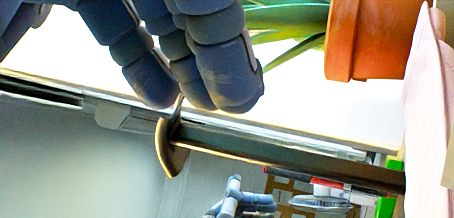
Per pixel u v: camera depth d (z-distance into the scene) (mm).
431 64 276
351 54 399
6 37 136
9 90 3282
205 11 100
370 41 394
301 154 526
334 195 3165
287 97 822
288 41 831
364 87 791
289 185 7371
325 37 443
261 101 833
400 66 403
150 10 135
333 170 507
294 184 7352
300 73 820
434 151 248
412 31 384
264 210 663
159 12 134
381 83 785
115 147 5936
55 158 4769
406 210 313
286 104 821
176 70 142
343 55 401
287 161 520
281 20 422
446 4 366
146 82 150
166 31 137
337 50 400
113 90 1021
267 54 838
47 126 4551
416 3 384
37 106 4324
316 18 427
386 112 778
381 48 395
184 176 7812
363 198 3103
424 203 256
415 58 320
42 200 4667
